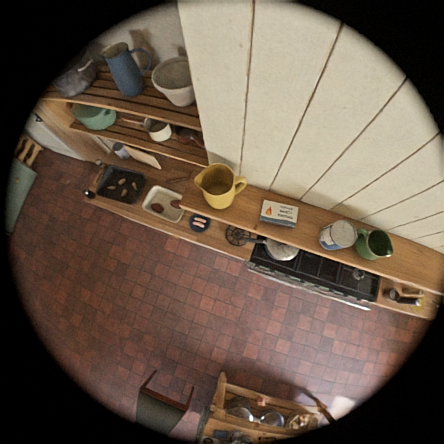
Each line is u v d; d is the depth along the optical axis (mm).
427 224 477
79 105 997
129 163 1635
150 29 641
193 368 2018
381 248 578
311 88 273
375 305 2167
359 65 213
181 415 1505
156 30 642
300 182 535
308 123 339
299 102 304
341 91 259
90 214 2471
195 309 2182
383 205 486
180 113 772
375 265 589
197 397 1935
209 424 1145
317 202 610
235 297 2214
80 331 2099
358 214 584
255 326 2133
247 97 332
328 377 1973
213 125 434
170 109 767
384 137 300
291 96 299
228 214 634
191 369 2015
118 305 2187
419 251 598
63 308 2163
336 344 2067
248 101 339
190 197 649
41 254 2332
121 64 647
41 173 2645
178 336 2107
